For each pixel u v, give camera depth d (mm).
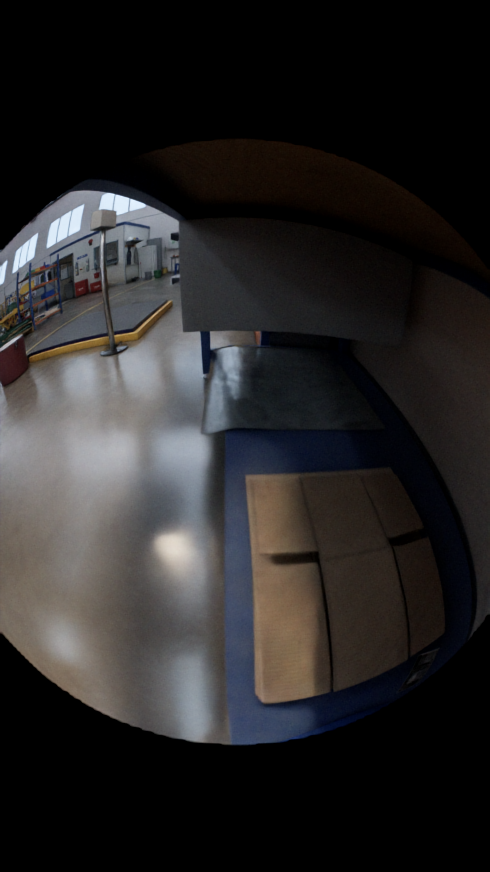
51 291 3329
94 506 659
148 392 1122
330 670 210
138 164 67
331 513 436
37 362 1641
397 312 542
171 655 371
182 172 143
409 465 573
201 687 308
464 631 152
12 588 368
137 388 1153
